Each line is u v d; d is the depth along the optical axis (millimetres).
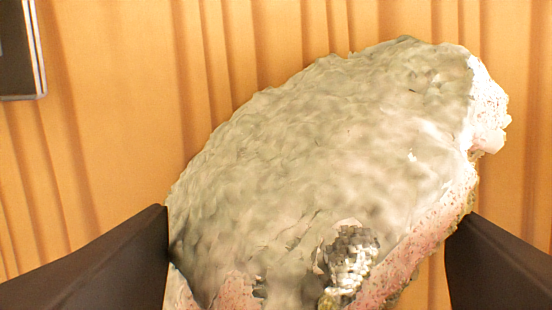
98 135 134
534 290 71
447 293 141
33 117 133
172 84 130
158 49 128
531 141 130
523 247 82
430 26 124
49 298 65
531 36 124
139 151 134
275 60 128
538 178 132
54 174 137
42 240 141
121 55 129
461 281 97
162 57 128
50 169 136
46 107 132
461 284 97
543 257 78
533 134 130
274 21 125
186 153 134
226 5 125
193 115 132
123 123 133
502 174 132
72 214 139
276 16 125
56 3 126
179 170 135
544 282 70
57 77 130
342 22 125
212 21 126
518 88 127
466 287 94
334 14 125
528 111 128
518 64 126
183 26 126
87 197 138
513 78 127
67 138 134
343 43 126
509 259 79
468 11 123
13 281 69
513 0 122
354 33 125
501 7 123
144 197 137
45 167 136
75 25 127
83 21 127
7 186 138
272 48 127
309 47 127
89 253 79
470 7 123
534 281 71
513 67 126
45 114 133
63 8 126
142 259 91
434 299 141
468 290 93
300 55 127
